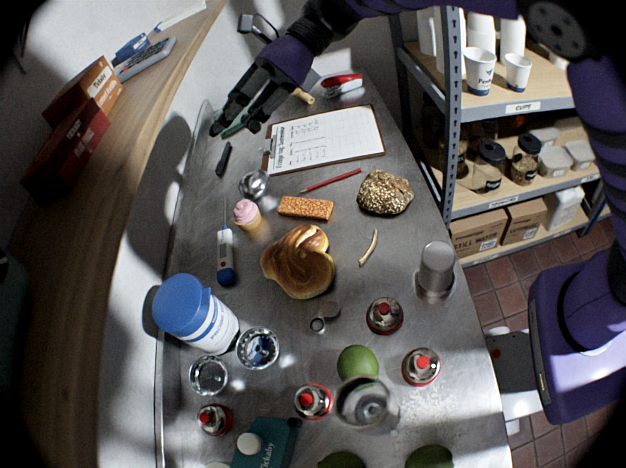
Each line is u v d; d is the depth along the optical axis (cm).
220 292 63.9
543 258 131.5
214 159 90.5
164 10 75.5
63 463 9.8
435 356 43.4
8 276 15.0
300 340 54.0
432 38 78.2
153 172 67.3
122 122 29.7
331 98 92.9
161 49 40.4
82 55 42.6
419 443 39.0
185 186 77.5
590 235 126.8
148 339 52.4
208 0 71.3
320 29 35.0
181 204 73.8
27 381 13.5
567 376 34.7
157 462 39.9
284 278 57.0
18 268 16.3
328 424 44.5
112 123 30.9
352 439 42.2
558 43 12.3
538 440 86.4
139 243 57.4
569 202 104.8
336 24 34.9
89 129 27.3
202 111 99.1
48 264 19.5
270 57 34.2
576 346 36.5
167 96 31.8
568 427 82.9
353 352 45.0
